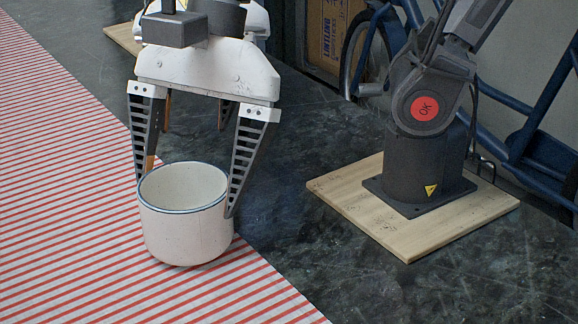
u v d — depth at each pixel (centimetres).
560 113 198.3
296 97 97.9
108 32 117.9
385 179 74.3
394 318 61.3
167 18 57.8
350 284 65.1
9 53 112.9
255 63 62.4
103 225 73.4
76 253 69.5
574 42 153.0
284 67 106.5
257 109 62.7
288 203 76.3
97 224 73.5
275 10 264.3
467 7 62.7
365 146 86.2
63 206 76.4
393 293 64.0
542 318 60.9
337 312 62.0
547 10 191.2
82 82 103.4
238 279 65.8
